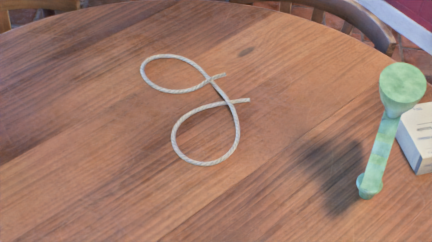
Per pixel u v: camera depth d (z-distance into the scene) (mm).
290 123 1609
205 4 1845
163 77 1647
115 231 1357
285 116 1621
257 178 1491
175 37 1744
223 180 1475
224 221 1408
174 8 1816
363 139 1609
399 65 1306
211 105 1601
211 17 1814
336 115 1647
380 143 1325
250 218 1422
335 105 1668
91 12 1760
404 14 3051
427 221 1481
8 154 1439
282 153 1547
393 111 1274
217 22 1804
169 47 1717
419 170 1549
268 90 1669
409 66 1308
